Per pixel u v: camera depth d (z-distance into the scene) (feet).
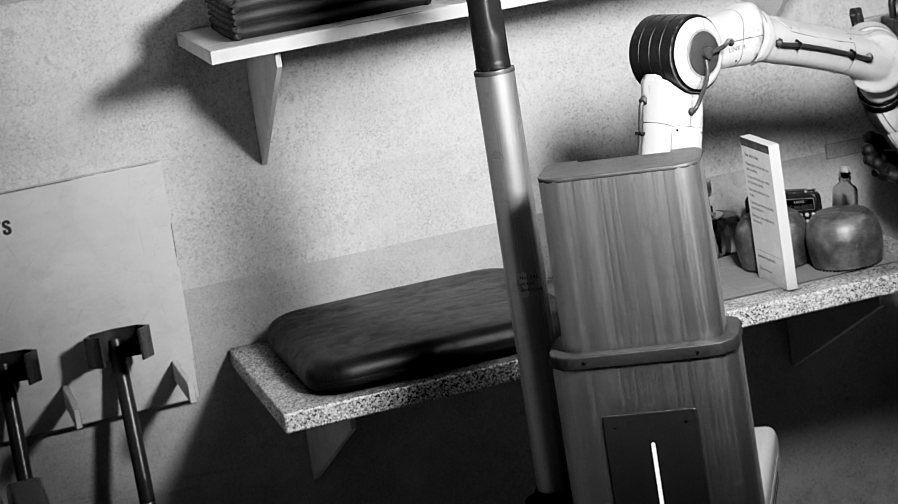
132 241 11.758
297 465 12.126
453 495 12.355
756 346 12.740
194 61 11.841
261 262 12.003
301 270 12.059
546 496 10.113
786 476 12.838
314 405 10.724
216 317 11.962
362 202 12.117
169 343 11.843
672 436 9.484
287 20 11.107
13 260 11.613
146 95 11.791
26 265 11.631
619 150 12.459
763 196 11.439
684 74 10.291
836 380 12.875
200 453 11.990
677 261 9.442
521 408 12.419
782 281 11.408
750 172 11.538
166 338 11.837
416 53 12.136
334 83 12.035
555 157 12.370
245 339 12.009
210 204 11.914
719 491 9.488
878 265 11.586
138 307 11.789
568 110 12.371
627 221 9.455
